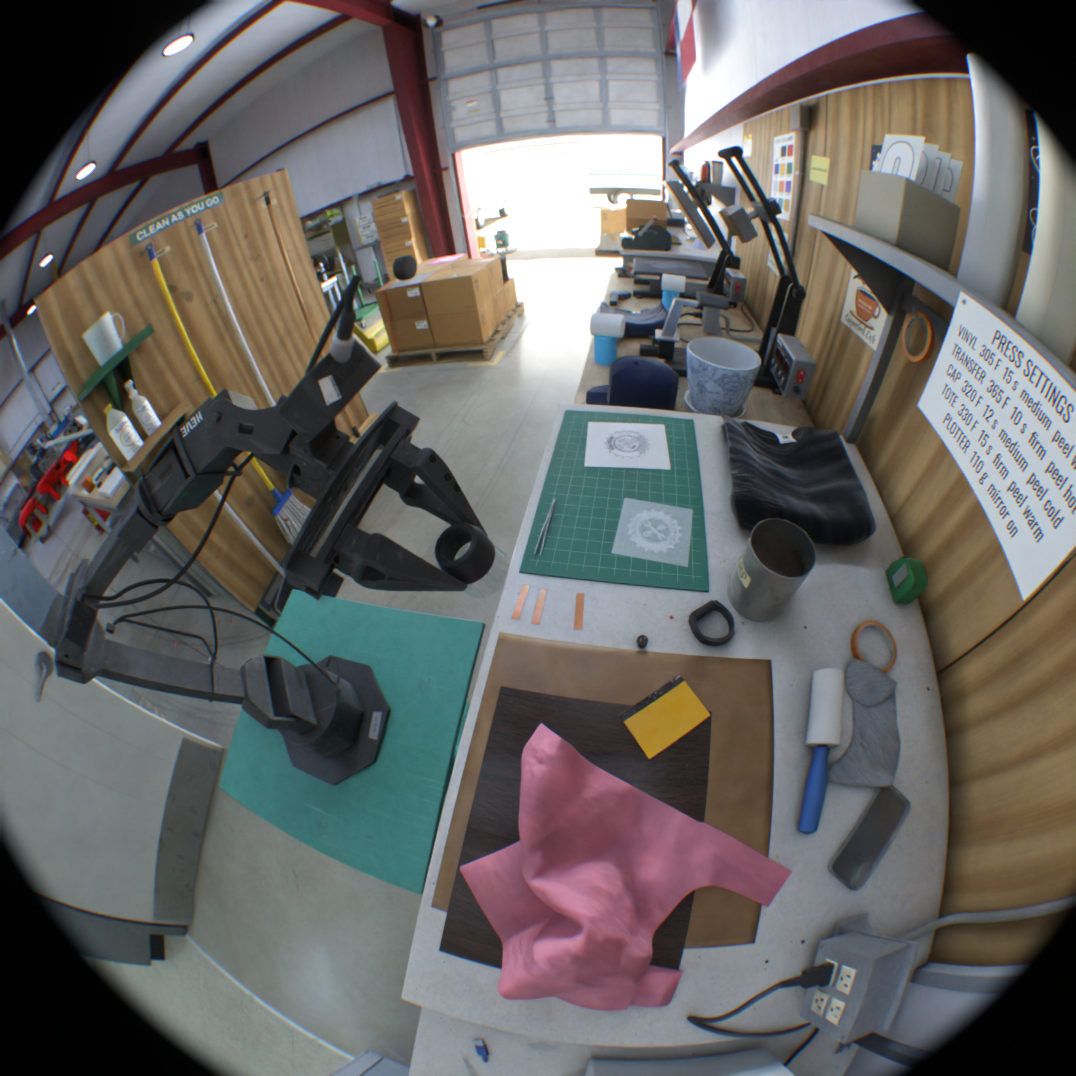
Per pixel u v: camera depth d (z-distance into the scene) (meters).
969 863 0.182
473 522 0.288
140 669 0.240
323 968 0.619
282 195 1.047
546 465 0.778
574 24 1.952
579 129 3.413
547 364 2.901
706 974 0.235
